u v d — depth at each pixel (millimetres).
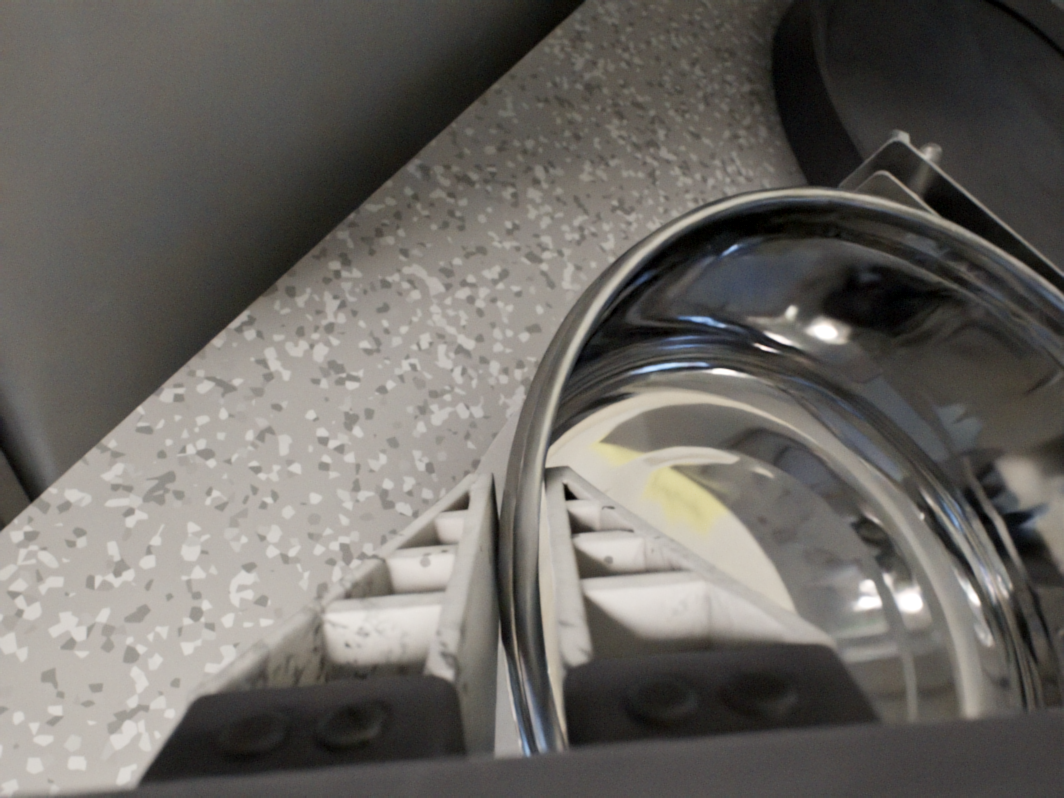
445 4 258
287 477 163
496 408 187
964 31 305
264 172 226
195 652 145
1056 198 282
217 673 62
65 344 194
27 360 184
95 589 143
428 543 98
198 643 146
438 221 202
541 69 237
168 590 147
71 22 127
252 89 189
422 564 86
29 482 257
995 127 286
